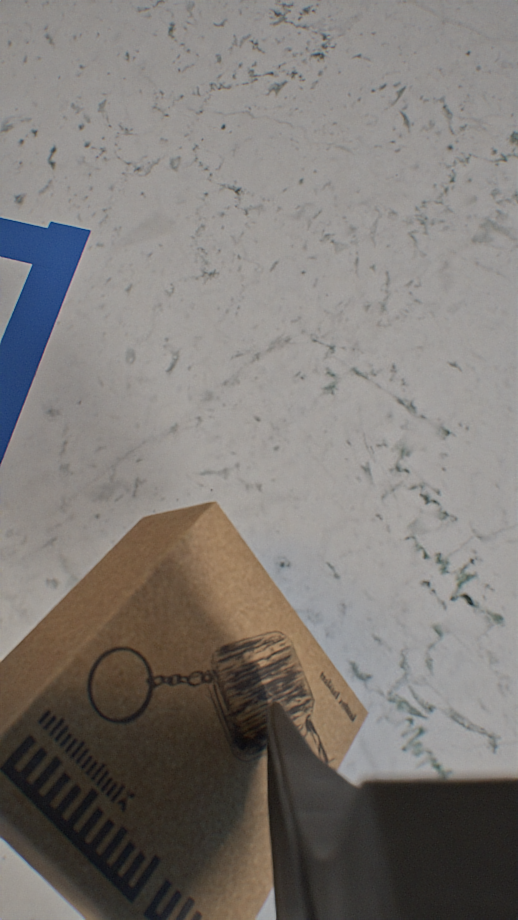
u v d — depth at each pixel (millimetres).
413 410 321
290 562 298
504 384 326
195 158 364
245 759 143
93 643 127
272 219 353
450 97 380
